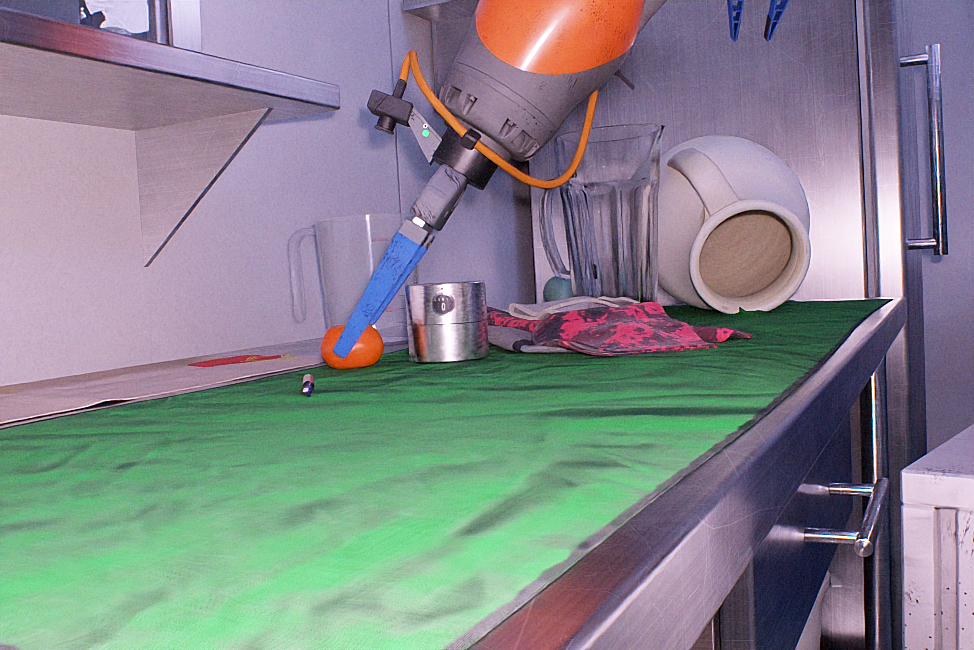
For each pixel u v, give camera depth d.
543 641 0.202
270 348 1.111
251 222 1.150
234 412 0.576
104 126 0.947
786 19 1.558
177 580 0.253
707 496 0.316
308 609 0.226
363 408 0.563
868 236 1.538
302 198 1.240
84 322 0.925
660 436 0.422
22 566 0.272
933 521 0.413
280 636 0.210
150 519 0.322
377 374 0.740
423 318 0.796
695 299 1.274
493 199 1.745
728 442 0.399
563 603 0.224
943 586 0.418
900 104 1.497
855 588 1.577
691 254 1.163
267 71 0.842
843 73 1.525
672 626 0.264
